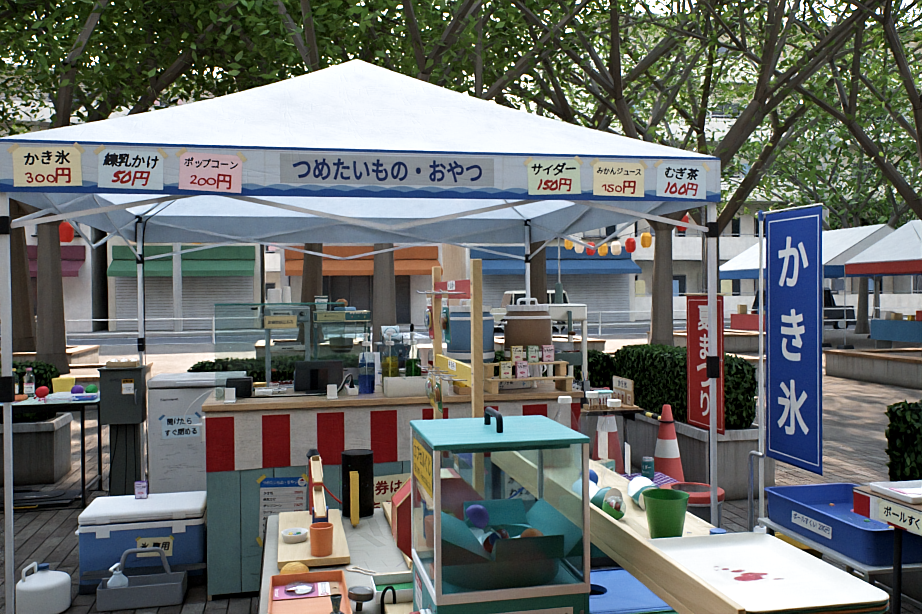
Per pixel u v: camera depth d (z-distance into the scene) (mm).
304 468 3867
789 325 3928
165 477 5561
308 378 4197
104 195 4989
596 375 7182
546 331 4331
